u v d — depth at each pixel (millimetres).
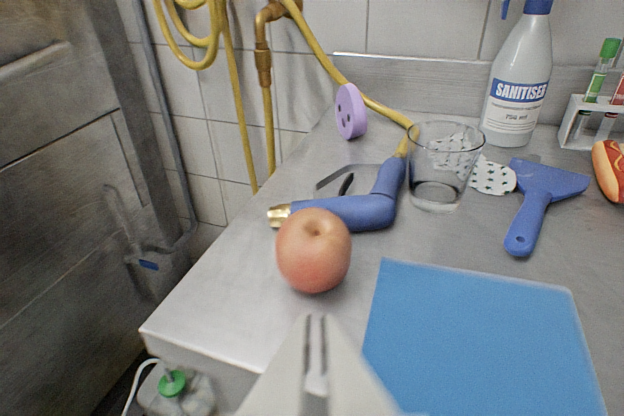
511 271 406
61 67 768
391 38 715
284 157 956
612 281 389
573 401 286
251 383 344
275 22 778
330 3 720
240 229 483
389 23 702
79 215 867
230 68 830
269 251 448
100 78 855
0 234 717
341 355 147
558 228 458
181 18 850
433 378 306
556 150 607
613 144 551
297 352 150
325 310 376
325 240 355
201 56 885
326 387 314
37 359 834
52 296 840
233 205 1118
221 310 382
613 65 616
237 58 854
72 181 836
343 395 118
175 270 1265
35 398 846
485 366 312
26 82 712
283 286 404
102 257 949
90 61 825
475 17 648
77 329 918
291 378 130
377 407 112
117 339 1047
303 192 543
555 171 537
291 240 359
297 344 158
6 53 673
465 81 689
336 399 116
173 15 812
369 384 125
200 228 1233
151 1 855
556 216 476
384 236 460
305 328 181
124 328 1064
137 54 948
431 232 462
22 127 720
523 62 549
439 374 308
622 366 317
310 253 352
